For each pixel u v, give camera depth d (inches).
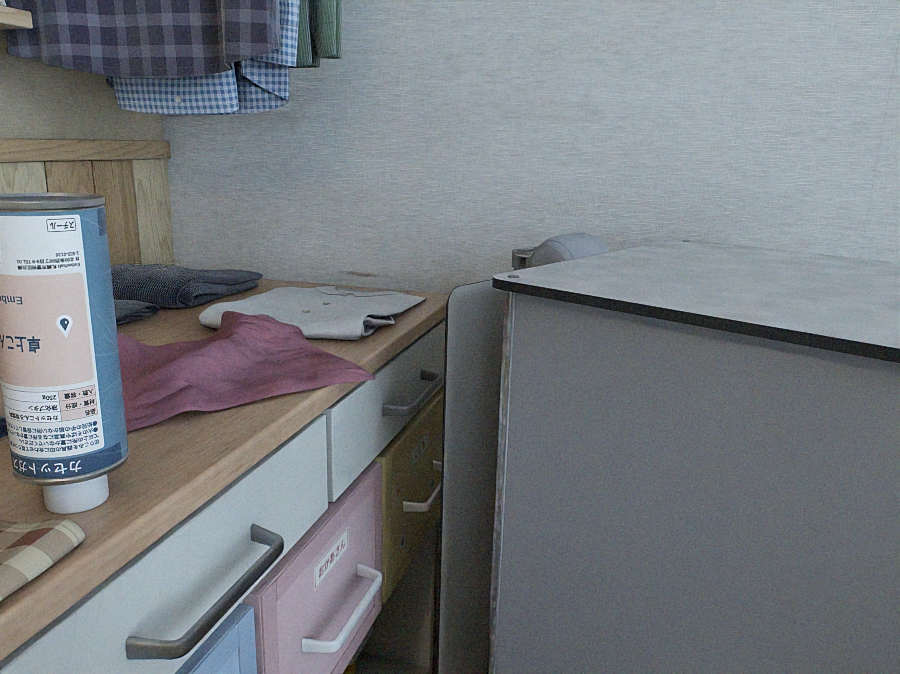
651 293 24.14
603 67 40.48
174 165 49.68
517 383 27.21
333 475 29.63
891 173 37.83
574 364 25.39
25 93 38.48
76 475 17.34
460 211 44.82
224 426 23.84
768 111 38.72
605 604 26.42
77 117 42.03
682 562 24.04
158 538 18.72
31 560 15.42
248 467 22.74
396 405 34.56
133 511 18.32
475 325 31.66
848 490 20.22
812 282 26.95
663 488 24.00
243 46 30.72
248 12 30.30
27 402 16.67
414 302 41.53
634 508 24.87
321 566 29.30
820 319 21.03
